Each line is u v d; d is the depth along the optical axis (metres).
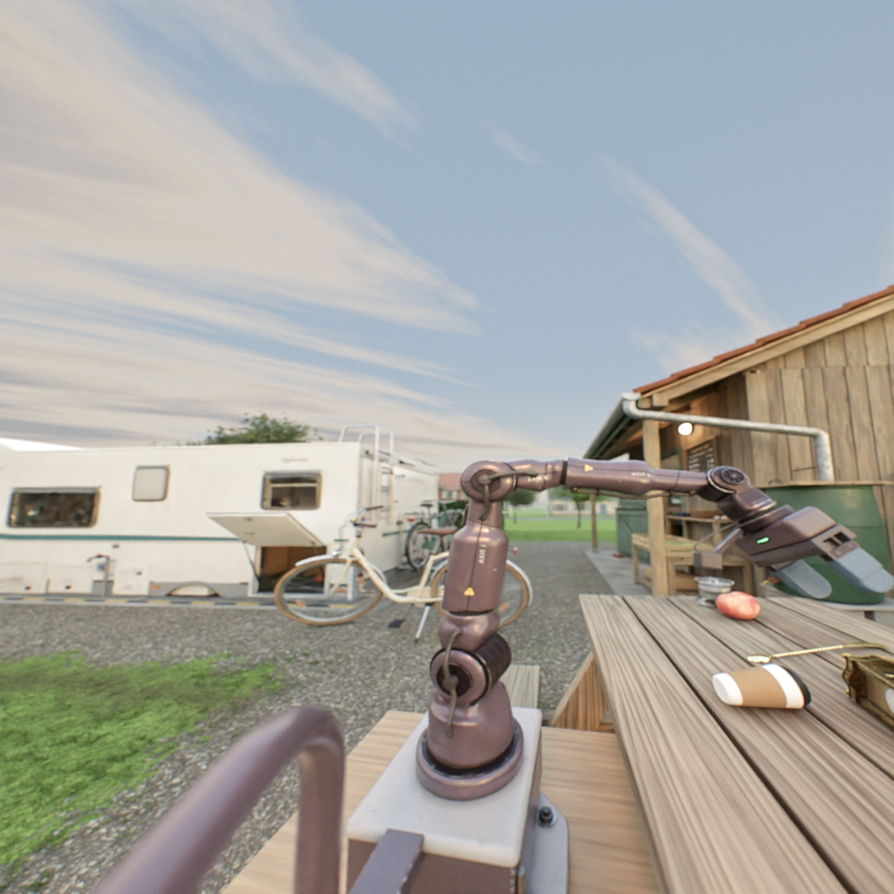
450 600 0.390
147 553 3.273
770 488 2.056
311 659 1.829
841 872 0.257
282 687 1.545
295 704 1.411
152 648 1.984
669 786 0.334
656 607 0.923
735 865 0.260
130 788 0.992
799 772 0.351
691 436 3.465
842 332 2.463
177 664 1.779
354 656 1.863
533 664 1.758
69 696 1.481
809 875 0.253
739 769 0.355
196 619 2.499
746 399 2.488
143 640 2.106
